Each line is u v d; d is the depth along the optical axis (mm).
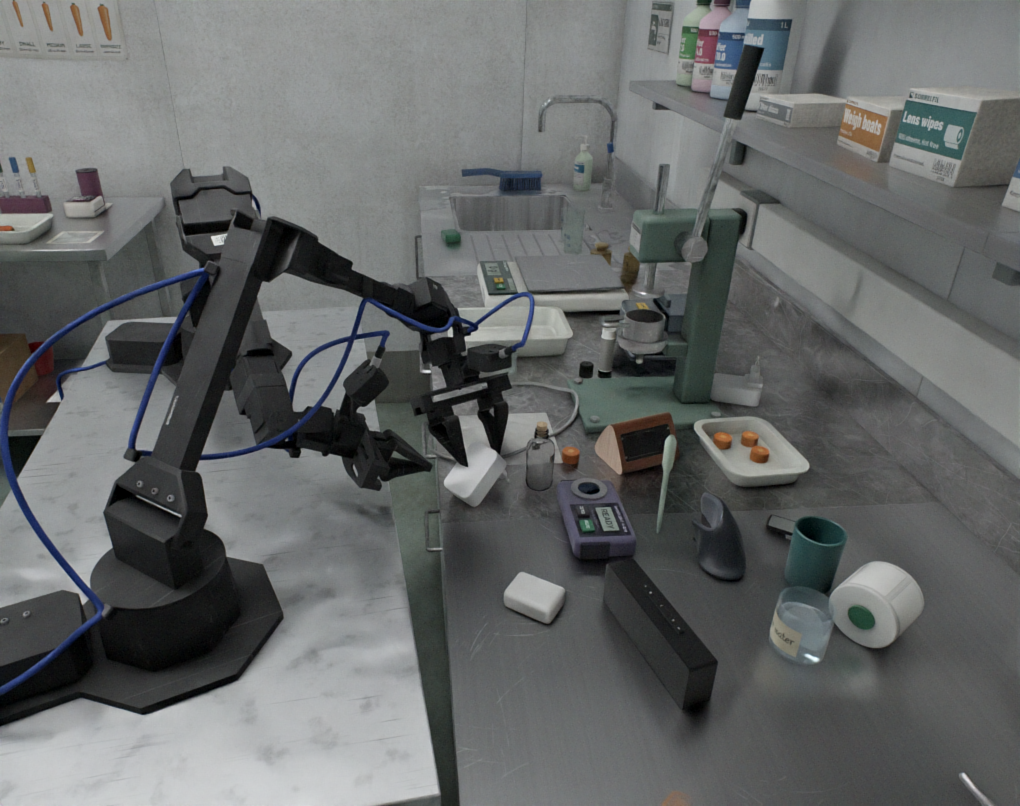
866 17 1230
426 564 2290
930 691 781
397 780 647
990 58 981
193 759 664
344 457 985
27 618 734
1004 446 969
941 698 774
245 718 700
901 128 881
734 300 1719
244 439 1125
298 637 786
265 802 629
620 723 742
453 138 2699
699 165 1948
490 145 2721
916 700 771
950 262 1054
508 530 999
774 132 1114
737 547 930
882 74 1191
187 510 707
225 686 732
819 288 1304
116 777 649
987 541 982
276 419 899
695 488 1089
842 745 724
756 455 1137
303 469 1056
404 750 672
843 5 1292
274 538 925
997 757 720
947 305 1037
